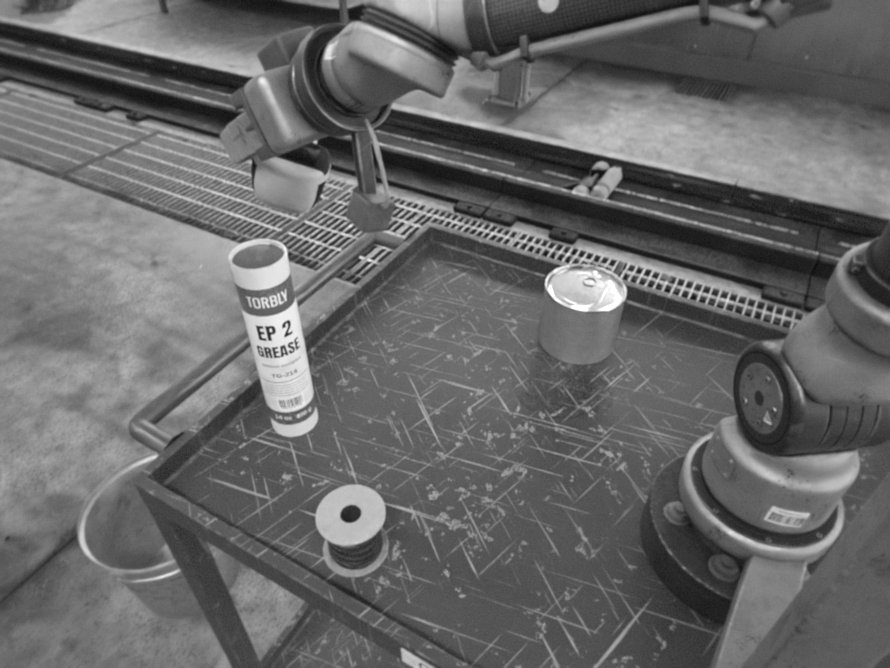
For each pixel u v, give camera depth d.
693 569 0.544
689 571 0.543
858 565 0.248
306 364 0.674
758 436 0.474
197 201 2.683
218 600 0.793
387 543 0.612
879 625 0.258
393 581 0.583
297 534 0.620
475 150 2.995
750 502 0.497
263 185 0.526
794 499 0.474
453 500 0.651
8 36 4.392
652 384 0.785
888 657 0.534
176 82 3.686
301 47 0.395
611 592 0.576
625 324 0.875
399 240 1.000
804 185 2.806
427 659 0.505
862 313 0.368
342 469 0.681
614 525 0.630
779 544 0.502
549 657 0.532
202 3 5.279
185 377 0.756
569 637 0.545
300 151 0.520
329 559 0.599
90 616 1.296
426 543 0.613
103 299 2.123
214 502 0.647
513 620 0.556
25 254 2.331
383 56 0.334
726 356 0.826
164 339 1.967
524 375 0.795
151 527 1.371
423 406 0.753
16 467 1.585
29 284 2.186
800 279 2.192
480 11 0.313
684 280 2.242
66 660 1.229
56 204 2.622
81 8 5.121
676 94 3.685
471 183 2.700
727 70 3.817
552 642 0.541
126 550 1.310
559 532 0.624
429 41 0.336
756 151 3.080
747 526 0.516
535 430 0.725
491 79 3.864
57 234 2.440
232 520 0.631
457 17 0.321
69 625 1.281
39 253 2.337
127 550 1.313
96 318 2.045
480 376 0.793
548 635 0.546
